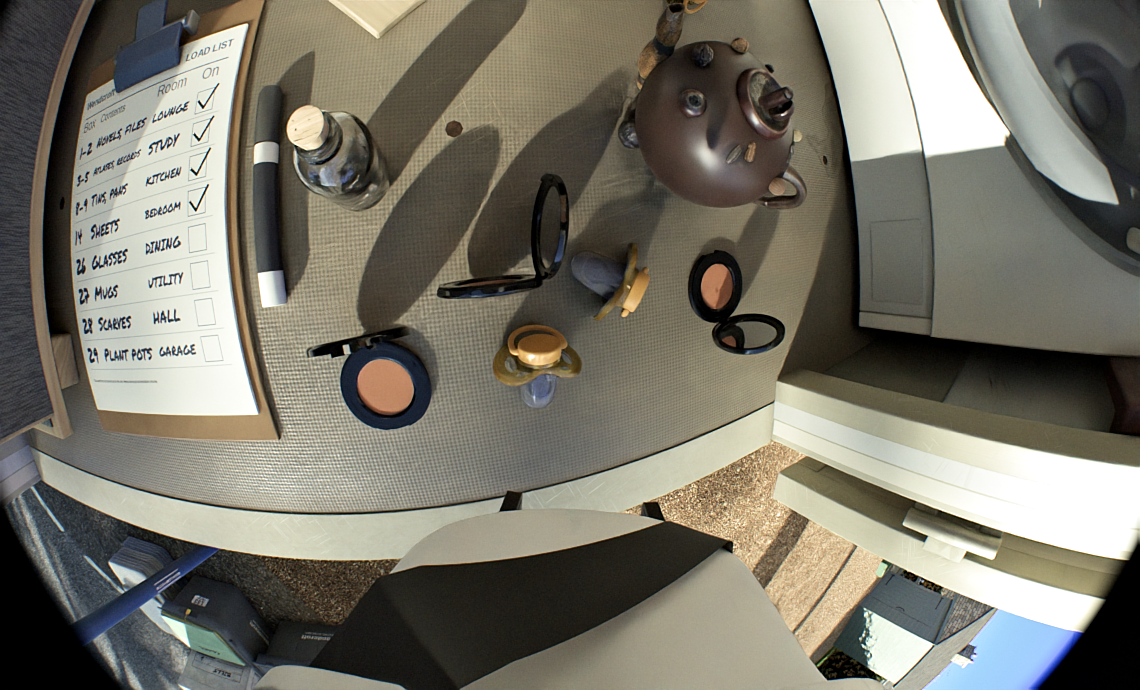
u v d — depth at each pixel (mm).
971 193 208
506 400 226
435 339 210
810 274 340
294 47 170
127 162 110
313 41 175
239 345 155
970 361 250
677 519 1362
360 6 177
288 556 155
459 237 216
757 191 193
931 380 247
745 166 178
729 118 169
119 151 105
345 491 182
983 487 102
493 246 224
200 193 143
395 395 196
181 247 138
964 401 190
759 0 328
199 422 138
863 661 2414
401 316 203
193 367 139
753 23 319
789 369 329
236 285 158
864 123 326
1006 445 95
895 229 307
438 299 211
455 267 215
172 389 128
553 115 237
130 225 115
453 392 213
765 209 311
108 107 92
